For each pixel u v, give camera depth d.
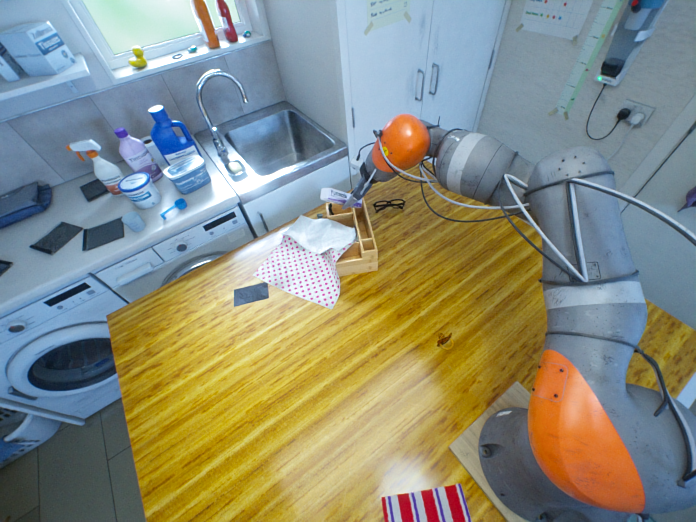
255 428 0.838
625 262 0.462
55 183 1.372
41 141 1.257
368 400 0.863
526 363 0.897
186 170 1.217
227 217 1.317
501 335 0.955
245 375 0.931
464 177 0.633
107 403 1.605
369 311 1.039
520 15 1.460
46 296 1.082
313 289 1.108
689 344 0.897
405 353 0.940
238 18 1.521
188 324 1.054
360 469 0.764
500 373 0.884
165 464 0.798
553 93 1.512
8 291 1.011
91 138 1.349
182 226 1.186
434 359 0.923
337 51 1.133
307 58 1.338
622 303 0.446
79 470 1.446
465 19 1.368
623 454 0.387
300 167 1.342
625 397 0.414
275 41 1.508
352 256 1.183
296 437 0.818
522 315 0.992
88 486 1.404
